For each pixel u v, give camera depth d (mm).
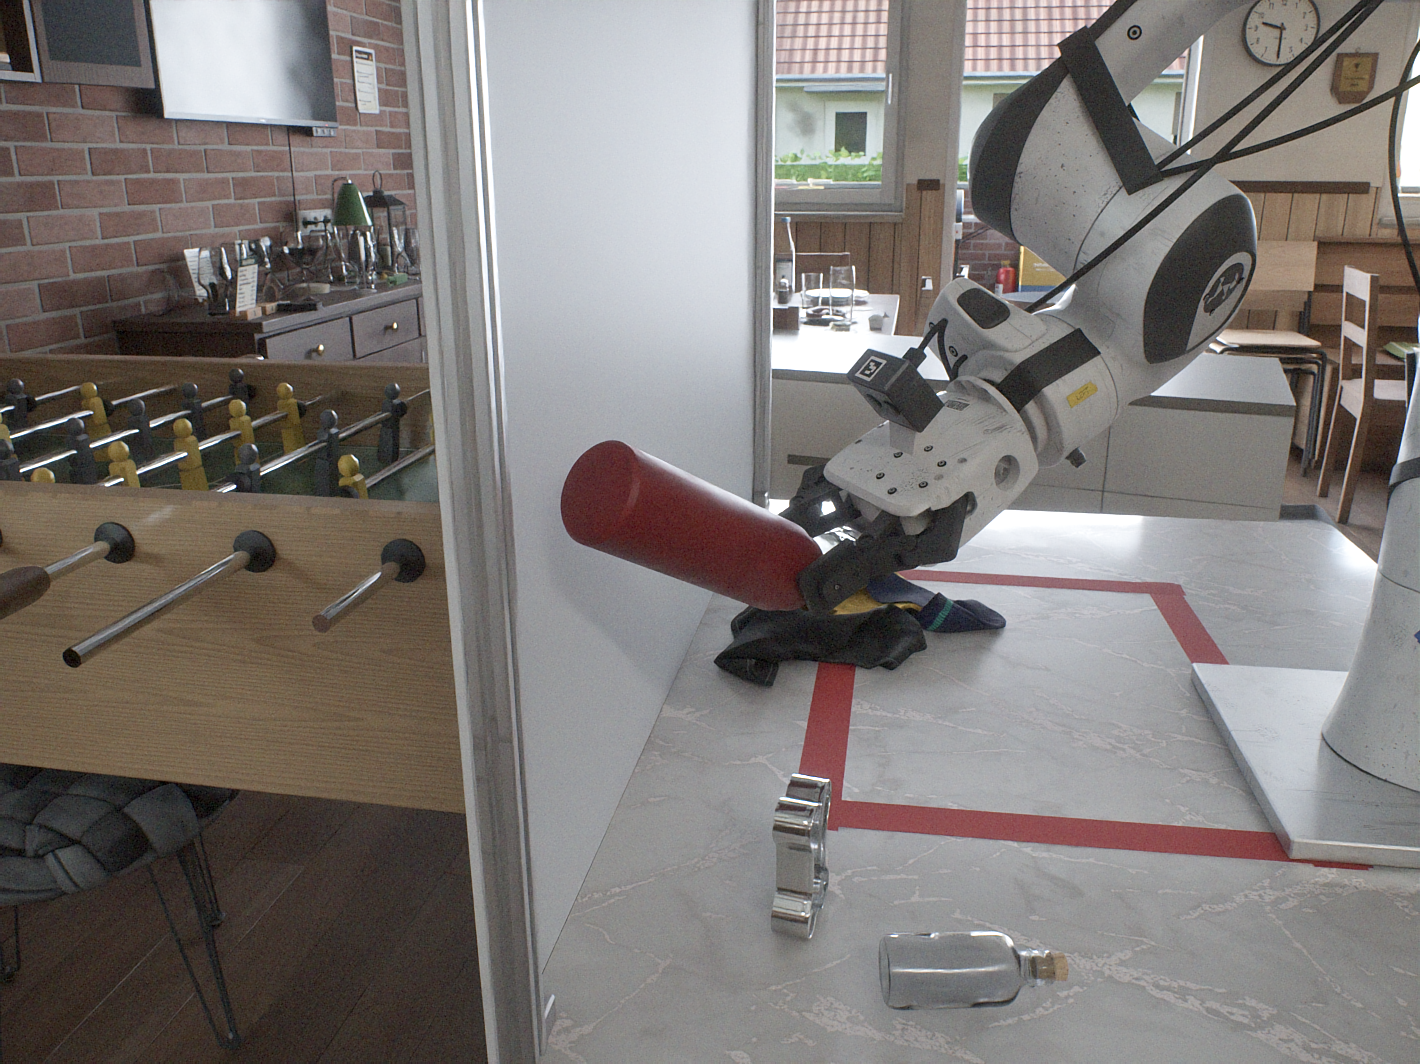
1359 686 823
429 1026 1652
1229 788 820
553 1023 594
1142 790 819
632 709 836
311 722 1083
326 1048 1609
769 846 755
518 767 514
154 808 1430
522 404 556
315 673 1064
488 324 450
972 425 665
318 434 1429
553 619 626
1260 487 2011
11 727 1156
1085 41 647
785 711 942
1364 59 4499
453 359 453
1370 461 4575
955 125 4874
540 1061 572
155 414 1832
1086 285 654
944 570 1268
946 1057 573
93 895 1947
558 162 595
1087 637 1086
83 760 1151
